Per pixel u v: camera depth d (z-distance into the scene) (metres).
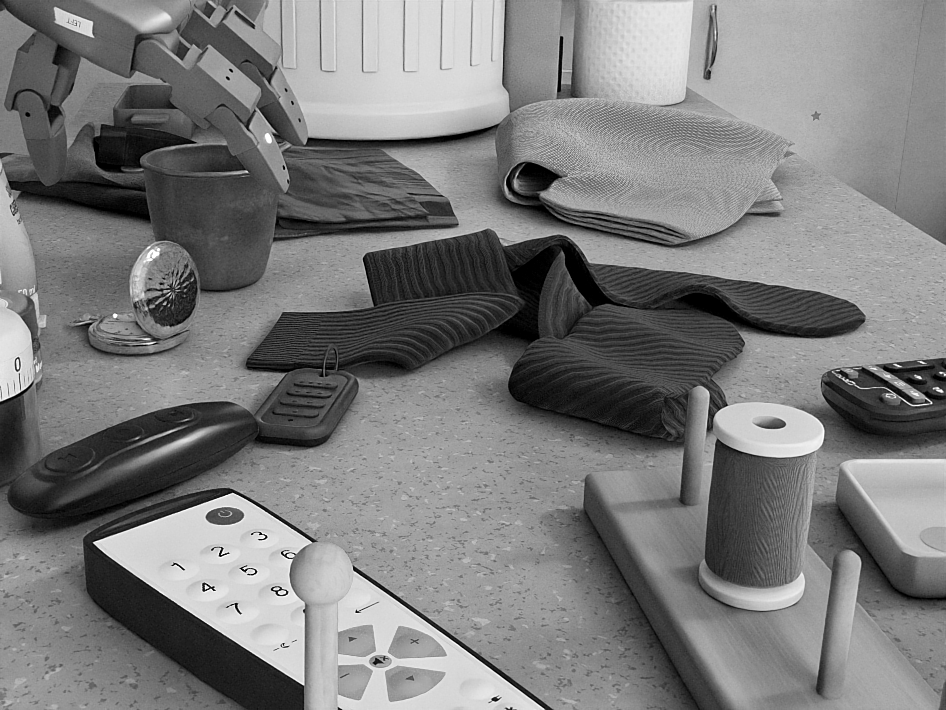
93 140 0.952
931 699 0.381
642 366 0.630
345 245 0.843
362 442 0.571
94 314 0.700
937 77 3.458
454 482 0.538
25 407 0.524
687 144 1.033
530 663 0.421
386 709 0.364
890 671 0.393
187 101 0.669
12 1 0.662
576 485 0.538
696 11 2.781
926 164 3.538
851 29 2.839
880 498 0.526
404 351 0.639
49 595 0.450
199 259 0.736
